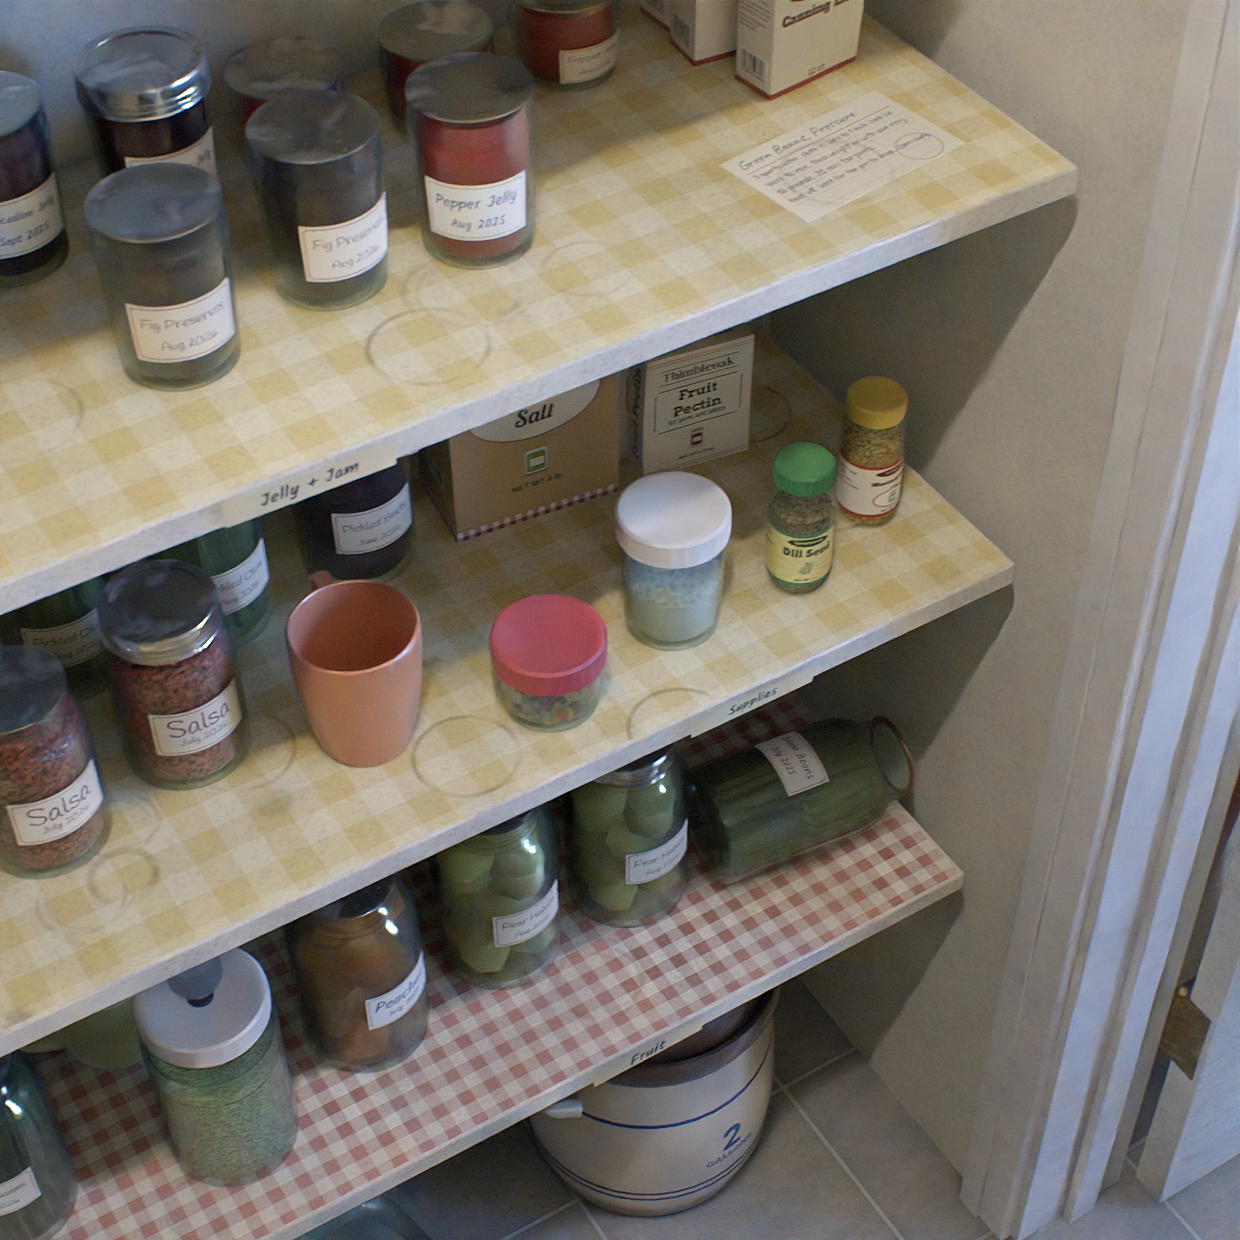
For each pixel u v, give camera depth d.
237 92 1.234
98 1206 1.539
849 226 1.236
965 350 1.494
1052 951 1.683
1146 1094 2.083
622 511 1.394
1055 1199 1.958
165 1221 1.531
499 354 1.157
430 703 1.416
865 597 1.481
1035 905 1.670
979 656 1.635
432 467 1.522
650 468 1.562
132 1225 1.529
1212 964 1.758
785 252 1.219
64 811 1.279
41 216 1.180
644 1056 1.640
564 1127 1.902
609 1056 1.626
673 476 1.417
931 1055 1.980
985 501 1.545
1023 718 1.614
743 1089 1.886
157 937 1.285
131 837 1.339
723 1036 1.816
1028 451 1.474
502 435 1.475
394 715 1.339
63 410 1.128
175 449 1.105
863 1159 2.037
